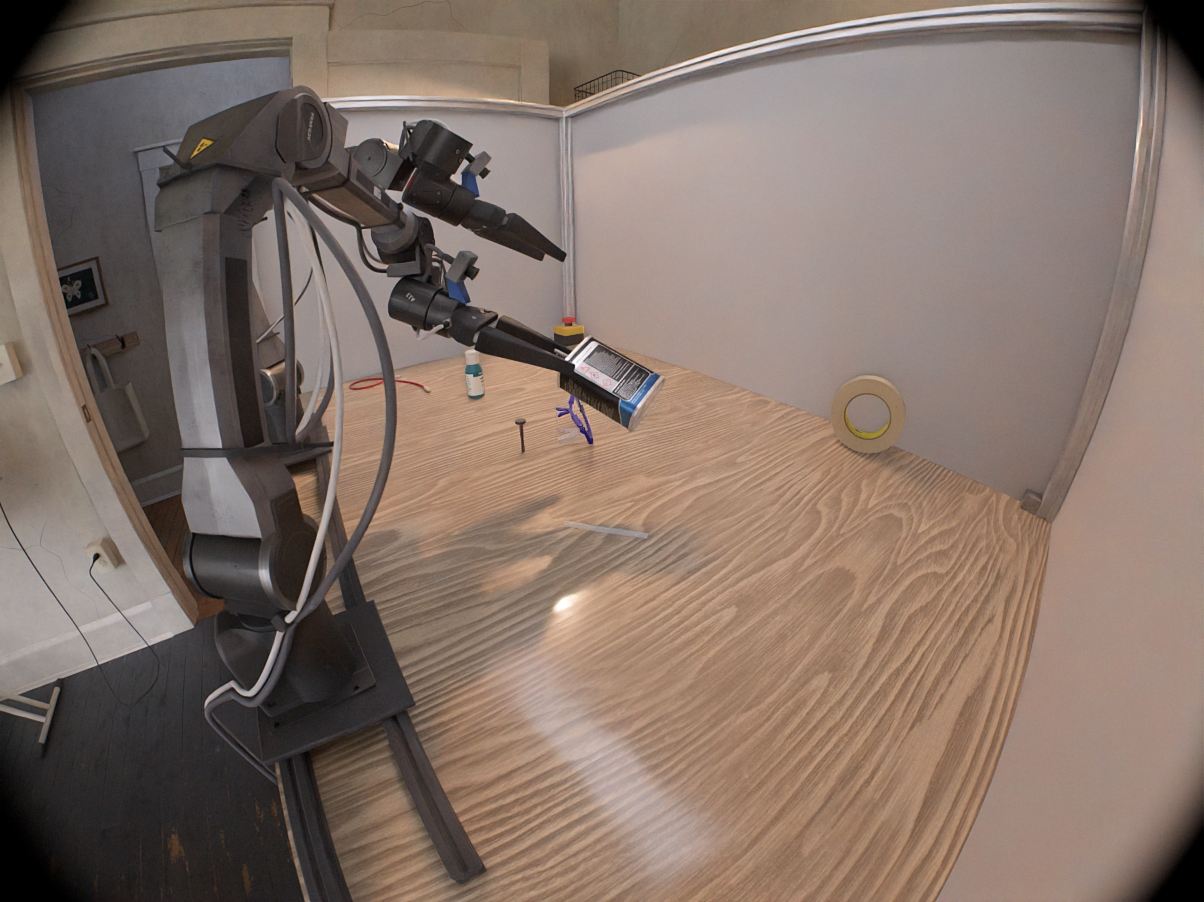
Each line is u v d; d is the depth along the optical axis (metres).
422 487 0.592
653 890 0.184
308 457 0.622
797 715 0.288
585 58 1.480
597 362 0.514
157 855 0.539
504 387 0.966
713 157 0.805
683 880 0.188
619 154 1.015
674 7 1.253
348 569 0.407
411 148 0.436
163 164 1.452
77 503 0.879
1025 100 0.335
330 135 0.228
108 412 1.655
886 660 0.322
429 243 0.479
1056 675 0.205
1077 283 0.377
